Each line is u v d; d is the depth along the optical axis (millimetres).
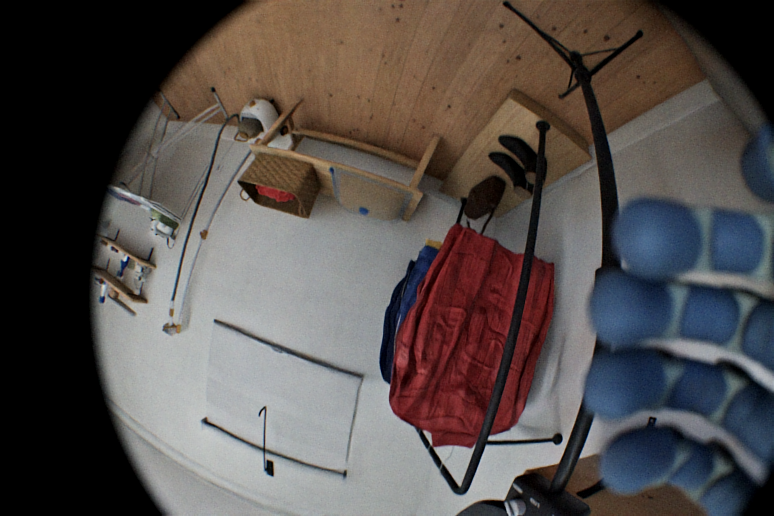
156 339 657
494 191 1161
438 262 666
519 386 743
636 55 310
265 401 996
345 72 679
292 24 327
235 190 995
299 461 1019
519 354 747
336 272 1269
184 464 562
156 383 605
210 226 917
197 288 869
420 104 897
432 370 632
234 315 989
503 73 633
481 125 974
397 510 1219
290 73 614
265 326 1074
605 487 285
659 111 449
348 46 525
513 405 722
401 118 1011
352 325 1283
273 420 999
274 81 637
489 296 766
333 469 1098
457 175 1269
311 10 289
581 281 802
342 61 608
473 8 350
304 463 1030
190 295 839
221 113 744
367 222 1356
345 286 1284
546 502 157
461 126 1011
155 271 678
